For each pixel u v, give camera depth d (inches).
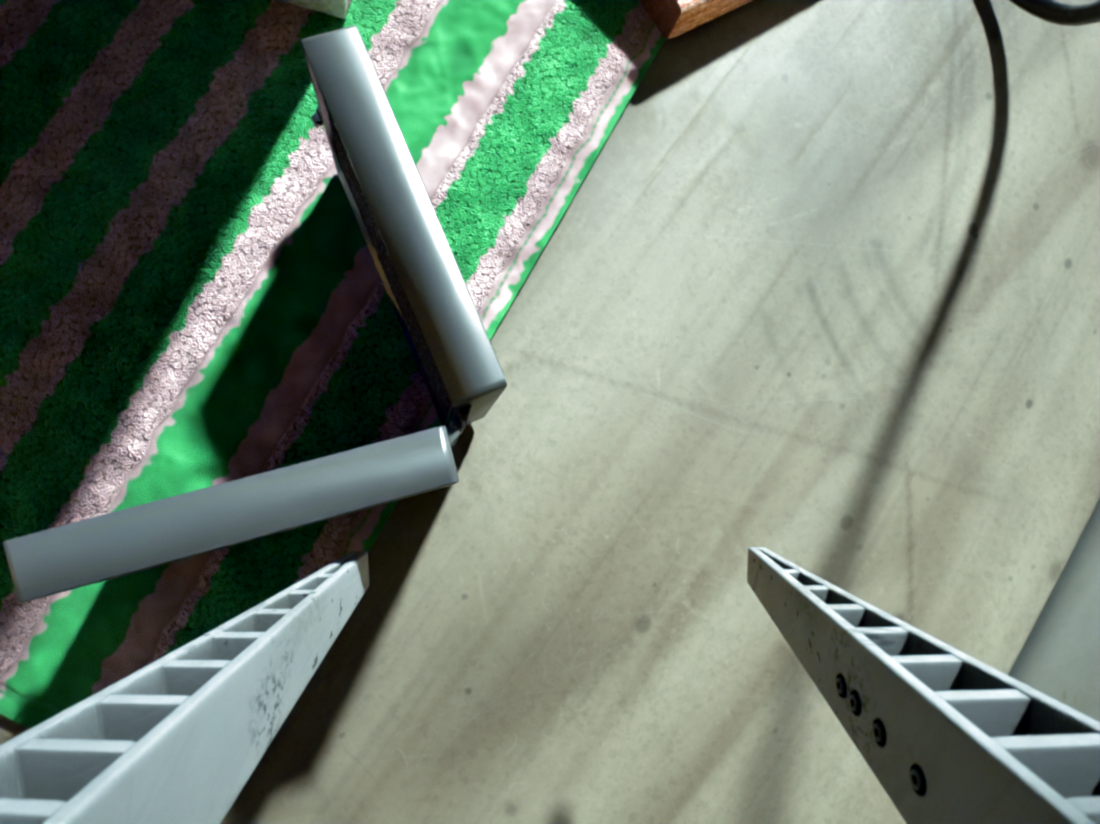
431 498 8.32
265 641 4.05
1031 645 9.52
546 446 8.62
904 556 9.29
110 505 7.58
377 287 8.31
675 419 8.93
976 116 10.21
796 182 9.57
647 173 9.21
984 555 9.50
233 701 3.61
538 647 8.36
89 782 2.84
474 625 8.26
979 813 2.75
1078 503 9.85
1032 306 10.04
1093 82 10.68
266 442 7.93
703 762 8.55
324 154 8.36
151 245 7.92
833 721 8.89
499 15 8.92
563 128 8.91
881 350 9.54
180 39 8.21
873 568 9.19
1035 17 10.61
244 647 4.14
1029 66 10.49
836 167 9.70
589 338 8.84
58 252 7.74
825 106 9.78
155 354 7.82
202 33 8.26
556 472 8.60
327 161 8.36
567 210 8.97
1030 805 2.44
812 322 9.40
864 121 9.86
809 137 9.68
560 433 8.66
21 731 7.33
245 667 3.76
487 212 8.63
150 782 2.84
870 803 8.87
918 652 3.97
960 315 9.81
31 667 7.29
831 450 9.26
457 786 8.04
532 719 8.26
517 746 8.20
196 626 7.61
